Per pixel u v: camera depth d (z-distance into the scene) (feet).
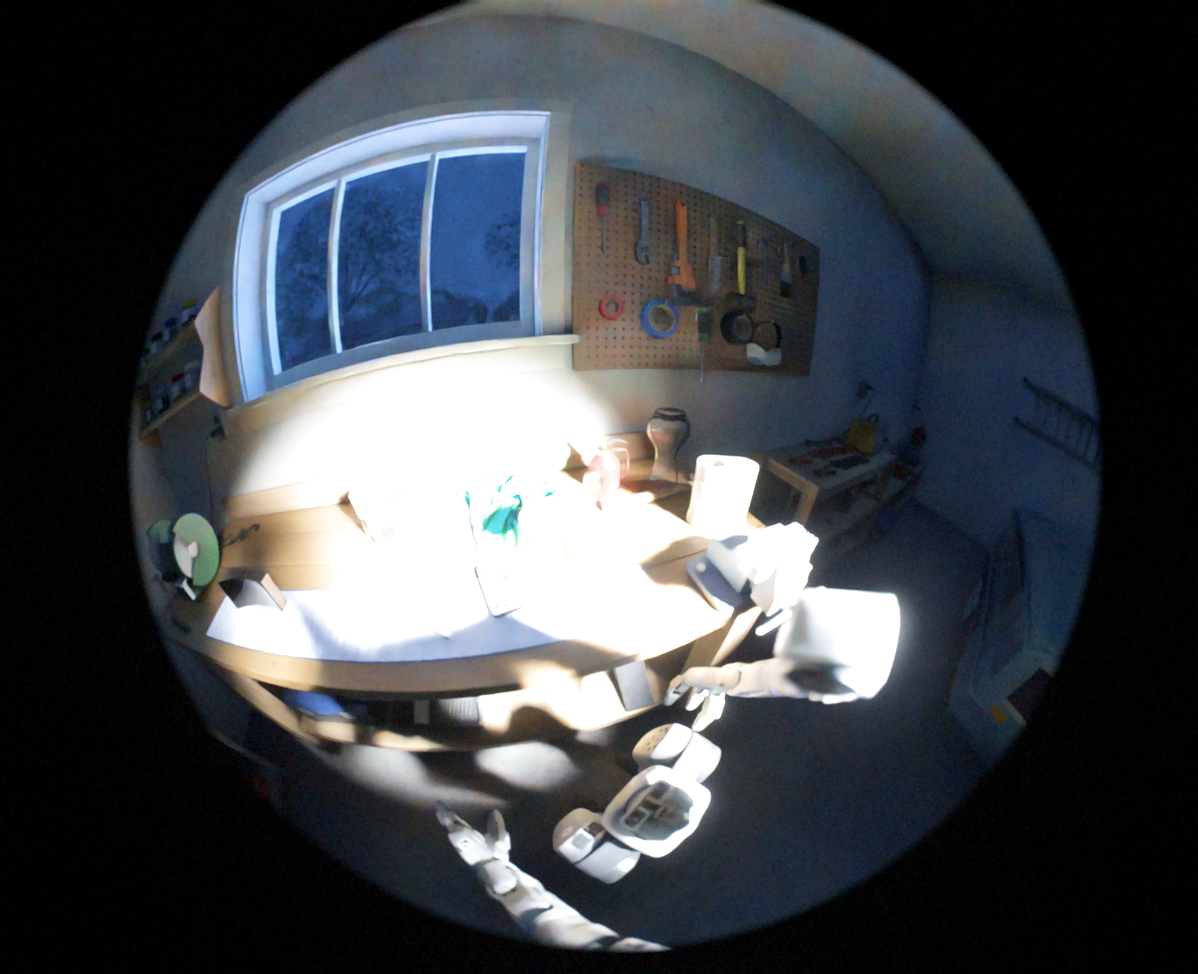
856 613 0.386
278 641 0.665
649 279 2.276
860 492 4.746
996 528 3.530
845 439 4.532
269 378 1.487
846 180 2.241
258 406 1.279
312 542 1.471
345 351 1.870
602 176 1.670
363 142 0.715
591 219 1.853
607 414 2.806
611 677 2.748
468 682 0.924
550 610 1.351
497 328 2.421
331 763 0.993
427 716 1.853
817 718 2.250
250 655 0.458
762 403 3.497
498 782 1.741
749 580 1.339
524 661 1.071
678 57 0.913
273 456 1.552
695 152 1.761
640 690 2.519
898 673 2.331
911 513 6.230
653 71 1.056
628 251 2.086
